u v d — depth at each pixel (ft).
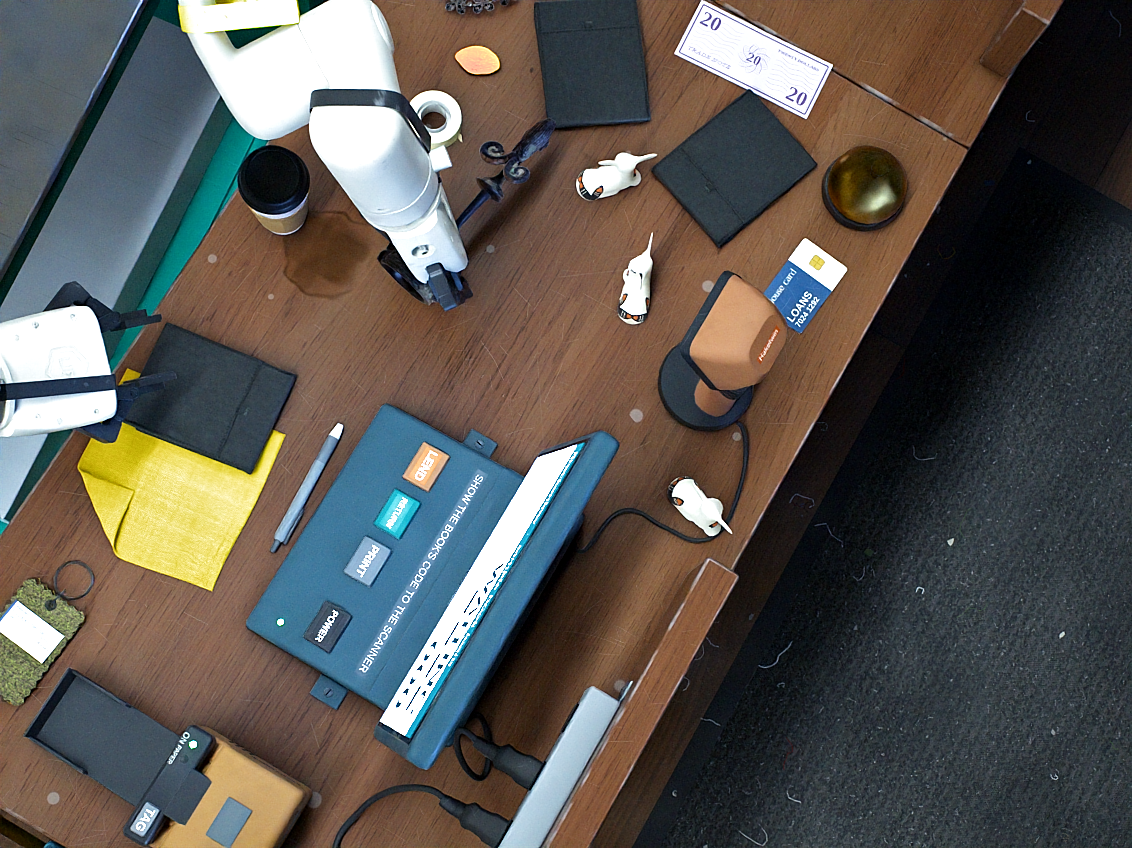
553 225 5.302
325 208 5.254
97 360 4.574
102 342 4.591
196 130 7.567
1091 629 8.240
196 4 4.061
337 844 4.842
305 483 5.035
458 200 5.294
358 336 5.177
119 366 5.100
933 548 8.263
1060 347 8.531
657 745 7.974
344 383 5.143
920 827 7.977
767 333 4.550
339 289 5.204
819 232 5.367
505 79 5.391
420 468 4.987
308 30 4.146
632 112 5.353
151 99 7.580
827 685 8.081
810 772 7.989
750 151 5.354
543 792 4.640
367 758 4.916
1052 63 8.872
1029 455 8.400
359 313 5.193
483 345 5.203
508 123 5.361
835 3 5.536
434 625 4.848
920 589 8.215
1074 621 8.242
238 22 4.104
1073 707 8.154
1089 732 8.134
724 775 7.954
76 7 5.637
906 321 8.514
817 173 5.408
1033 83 8.840
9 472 7.185
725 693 8.043
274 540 5.009
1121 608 8.274
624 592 5.077
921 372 8.447
